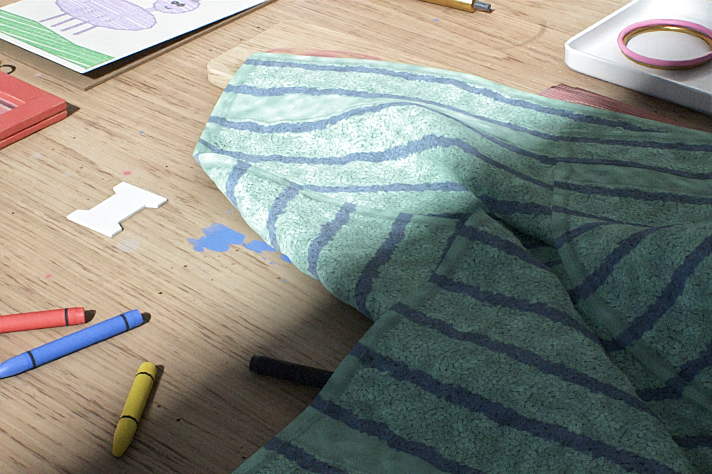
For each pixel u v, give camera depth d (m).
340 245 0.746
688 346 0.661
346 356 0.670
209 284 0.749
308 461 0.628
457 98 0.877
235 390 0.677
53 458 0.642
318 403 0.658
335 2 1.037
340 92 0.885
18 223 0.805
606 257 0.690
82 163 0.858
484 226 0.726
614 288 0.684
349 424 0.647
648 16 0.992
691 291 0.660
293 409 0.664
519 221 0.754
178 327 0.719
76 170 0.851
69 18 1.004
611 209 0.758
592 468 0.598
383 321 0.682
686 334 0.664
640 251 0.676
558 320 0.669
